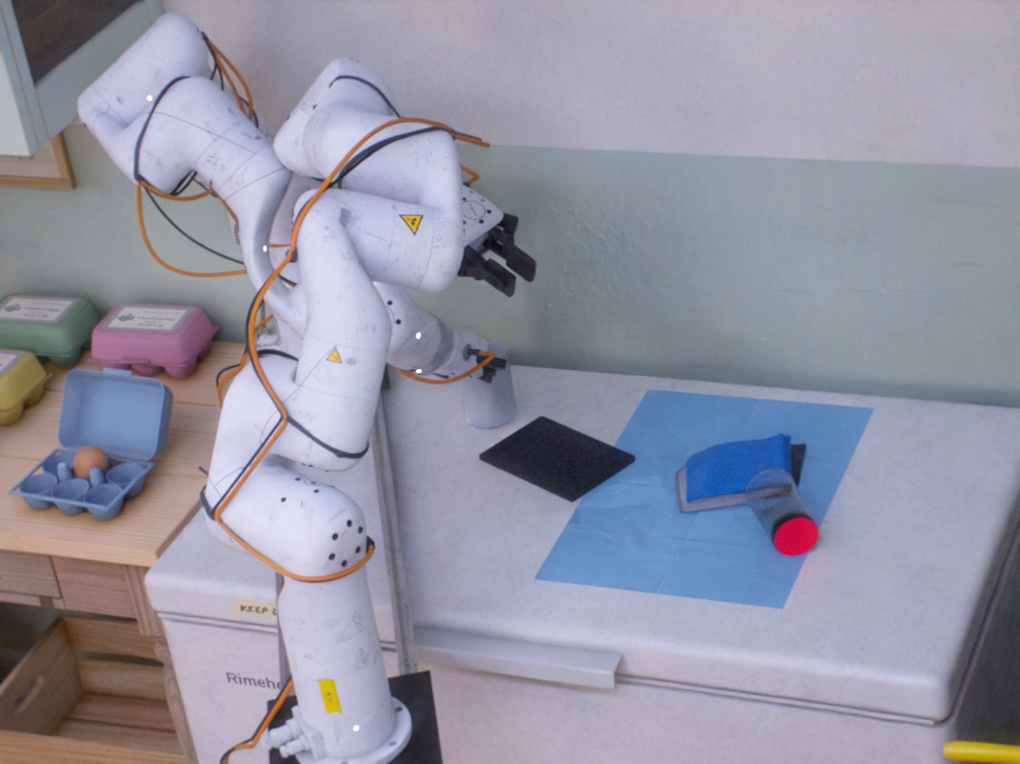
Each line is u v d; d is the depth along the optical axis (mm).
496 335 3255
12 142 2918
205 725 2959
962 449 2839
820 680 2536
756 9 2846
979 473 2791
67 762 3455
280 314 2691
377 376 2317
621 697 2668
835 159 2913
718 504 2794
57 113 2965
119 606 3114
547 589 2711
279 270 2303
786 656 2549
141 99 2764
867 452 2861
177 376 3347
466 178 3135
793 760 2620
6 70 2863
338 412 2299
